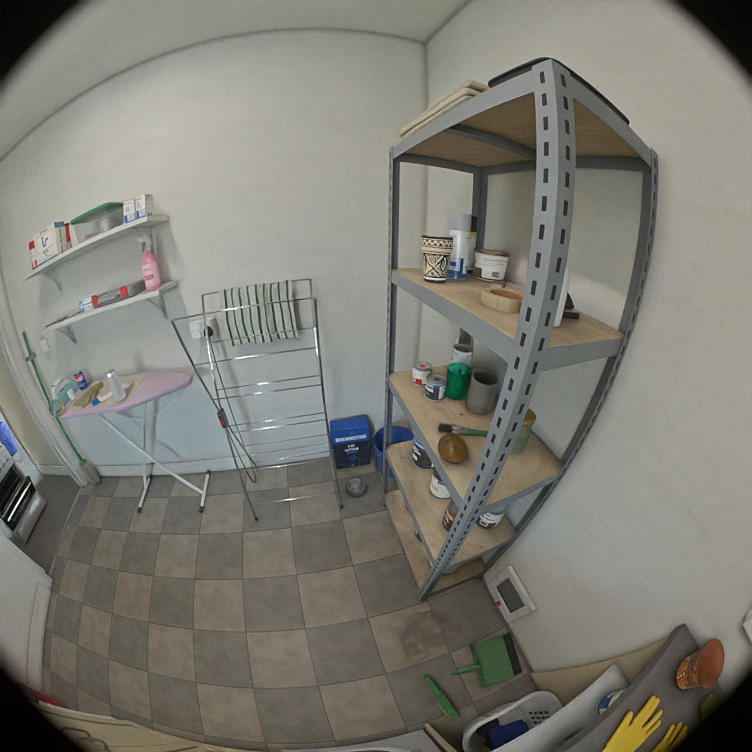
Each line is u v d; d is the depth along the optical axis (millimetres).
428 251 638
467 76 603
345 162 1025
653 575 292
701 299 238
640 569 336
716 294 202
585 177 414
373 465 1824
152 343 1157
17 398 811
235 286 1180
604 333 425
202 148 784
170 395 1331
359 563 1210
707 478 226
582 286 532
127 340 1091
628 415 444
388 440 1292
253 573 1095
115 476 1436
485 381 884
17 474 682
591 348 390
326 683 637
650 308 361
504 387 406
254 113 772
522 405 393
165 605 787
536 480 612
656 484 353
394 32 613
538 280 300
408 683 646
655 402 372
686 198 198
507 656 692
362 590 1076
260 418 1591
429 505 1003
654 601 255
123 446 1368
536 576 725
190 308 1152
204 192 903
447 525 878
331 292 1342
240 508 1448
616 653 279
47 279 650
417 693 597
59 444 1057
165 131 657
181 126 678
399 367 1688
